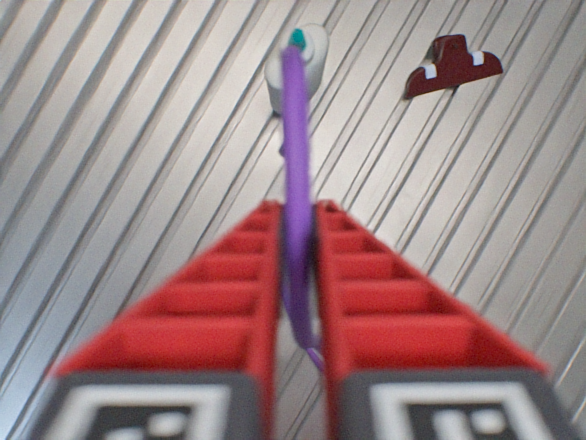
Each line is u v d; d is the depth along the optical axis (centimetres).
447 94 47.0
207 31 46.2
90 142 44.8
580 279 46.5
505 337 6.5
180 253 45.2
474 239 46.1
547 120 47.4
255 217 10.8
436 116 47.0
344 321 7.0
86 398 5.5
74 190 46.0
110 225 45.0
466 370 5.9
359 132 45.6
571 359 46.6
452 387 5.6
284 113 11.3
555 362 46.5
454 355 7.2
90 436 5.0
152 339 7.0
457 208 47.2
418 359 7.2
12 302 46.0
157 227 45.1
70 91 44.7
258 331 6.7
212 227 46.5
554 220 46.3
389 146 45.7
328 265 8.5
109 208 45.0
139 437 5.0
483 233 47.3
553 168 46.2
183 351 7.1
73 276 45.0
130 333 6.9
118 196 45.0
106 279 46.2
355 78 45.5
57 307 45.0
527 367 6.0
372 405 5.4
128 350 7.1
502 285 46.2
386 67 46.8
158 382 5.7
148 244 45.1
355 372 5.9
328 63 45.4
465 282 46.1
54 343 45.0
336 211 11.2
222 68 46.3
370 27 46.7
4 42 44.5
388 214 45.8
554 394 5.6
